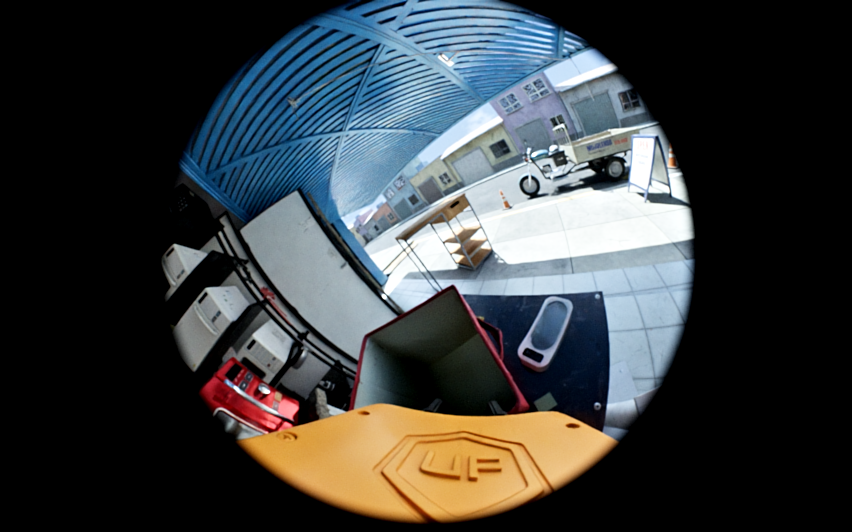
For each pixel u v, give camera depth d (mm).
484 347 342
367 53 254
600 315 202
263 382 160
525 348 264
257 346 398
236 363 119
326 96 408
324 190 1550
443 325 353
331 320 1132
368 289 1455
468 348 373
